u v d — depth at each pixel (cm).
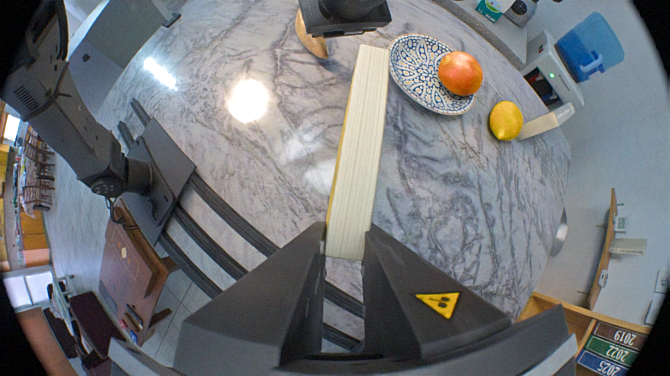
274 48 32.0
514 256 30.0
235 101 30.5
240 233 26.3
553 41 34.6
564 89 37.1
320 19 16.5
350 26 17.3
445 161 31.1
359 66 10.0
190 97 30.2
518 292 29.2
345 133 9.6
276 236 28.5
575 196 54.4
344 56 32.4
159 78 30.4
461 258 29.5
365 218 9.2
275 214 28.9
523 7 29.4
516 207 31.1
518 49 36.7
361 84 9.9
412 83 31.8
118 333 81.5
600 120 37.0
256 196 29.0
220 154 29.4
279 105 30.7
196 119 29.8
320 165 30.0
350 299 26.2
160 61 30.9
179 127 29.5
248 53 31.7
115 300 56.8
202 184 26.8
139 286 56.3
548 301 31.8
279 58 31.8
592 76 22.0
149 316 59.3
